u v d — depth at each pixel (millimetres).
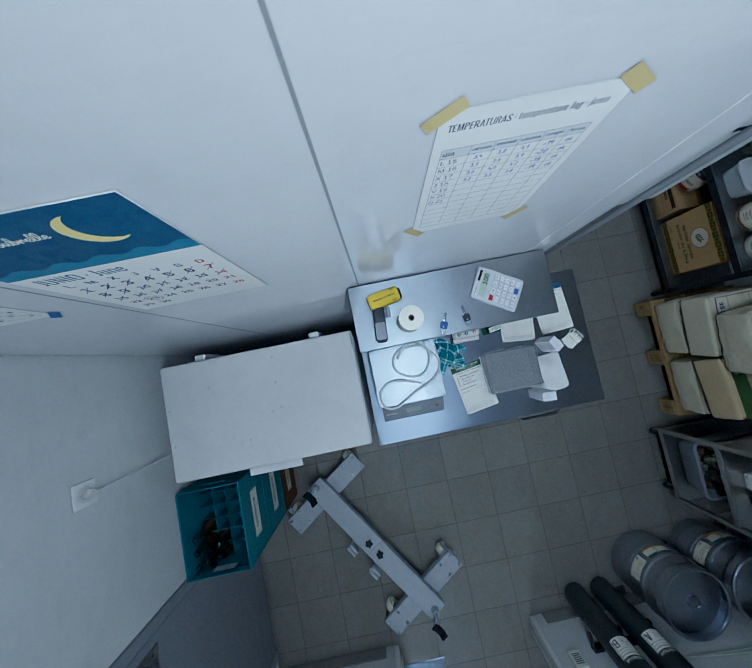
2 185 280
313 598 2100
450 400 1331
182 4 177
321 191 393
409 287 923
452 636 2078
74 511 1002
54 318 669
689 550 1976
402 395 1234
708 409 1902
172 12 180
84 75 203
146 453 1342
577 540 2122
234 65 216
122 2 171
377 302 879
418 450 2172
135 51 196
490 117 319
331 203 426
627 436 2174
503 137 356
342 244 583
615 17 239
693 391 1928
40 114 223
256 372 1373
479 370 1339
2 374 894
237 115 257
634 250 2276
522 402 1329
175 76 216
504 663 2064
